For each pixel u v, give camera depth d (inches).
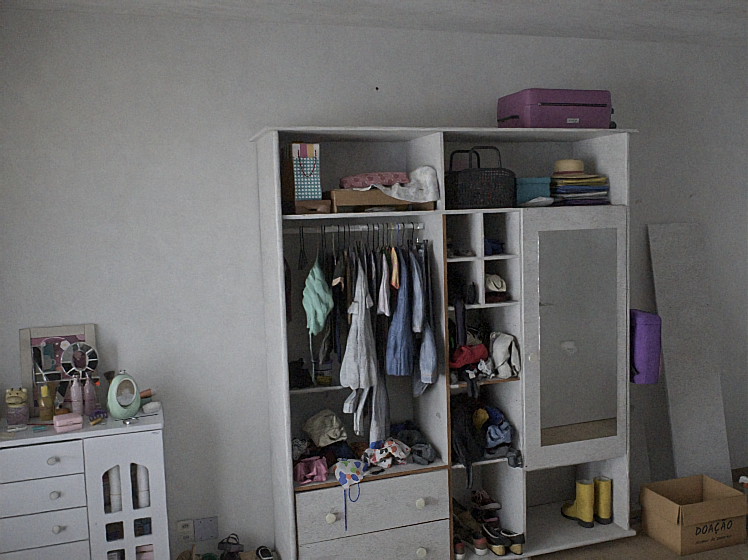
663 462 179.33
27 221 130.32
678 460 167.12
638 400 175.53
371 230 140.75
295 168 127.95
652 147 171.29
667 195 173.67
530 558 147.34
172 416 140.97
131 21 133.26
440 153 134.39
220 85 139.10
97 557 123.23
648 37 164.38
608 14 143.52
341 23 144.03
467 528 153.05
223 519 145.67
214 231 140.82
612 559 147.68
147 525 133.58
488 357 156.11
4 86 127.53
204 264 140.70
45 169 130.60
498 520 156.10
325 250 136.41
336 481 132.58
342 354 150.23
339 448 139.85
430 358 134.16
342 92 146.73
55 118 130.49
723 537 150.91
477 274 140.76
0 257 129.38
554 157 162.50
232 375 144.04
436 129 131.93
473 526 153.10
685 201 175.46
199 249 140.19
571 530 154.29
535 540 150.17
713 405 171.67
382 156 149.77
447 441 139.06
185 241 139.25
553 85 161.75
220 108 139.43
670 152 173.01
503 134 142.43
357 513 134.01
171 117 136.73
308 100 144.68
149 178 136.31
